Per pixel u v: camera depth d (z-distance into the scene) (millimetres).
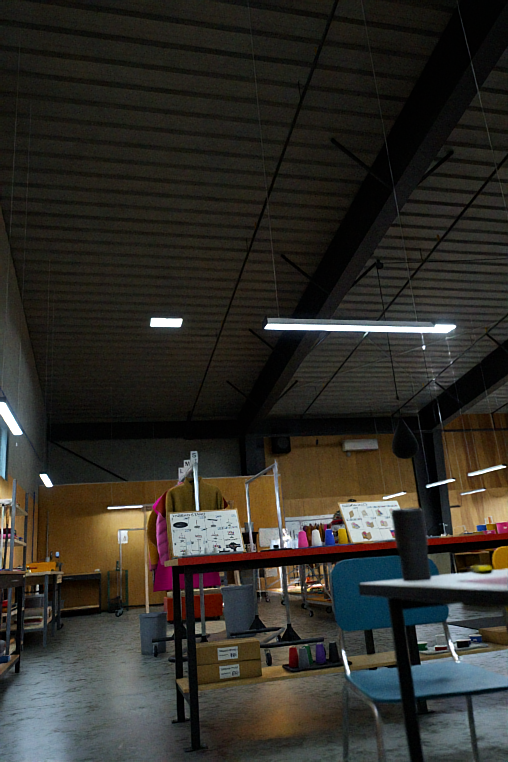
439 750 2470
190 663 2851
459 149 8645
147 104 7417
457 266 11456
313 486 17361
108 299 11172
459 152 8700
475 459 18940
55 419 16199
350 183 9045
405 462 18315
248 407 16754
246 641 3256
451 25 6831
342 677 4091
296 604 10833
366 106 7760
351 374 15590
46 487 13755
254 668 3207
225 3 6328
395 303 12536
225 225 9660
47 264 10019
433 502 18014
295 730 2925
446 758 2371
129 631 8421
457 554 8430
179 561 2927
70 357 13067
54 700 4110
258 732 2943
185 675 4651
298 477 17337
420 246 10801
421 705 3050
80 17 6293
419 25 6851
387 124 8073
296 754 2567
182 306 11680
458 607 8031
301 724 3022
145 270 10474
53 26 6394
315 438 17845
